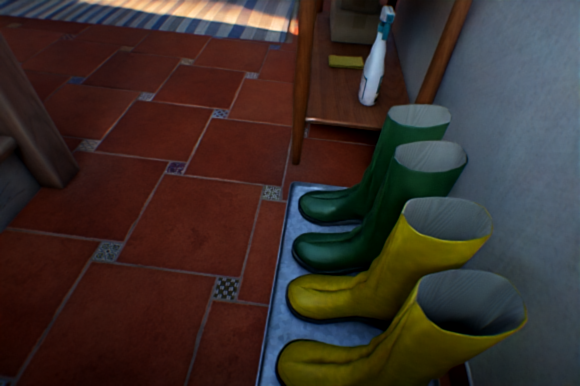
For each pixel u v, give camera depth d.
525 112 0.535
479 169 0.657
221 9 1.980
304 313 0.706
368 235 0.729
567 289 0.411
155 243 0.838
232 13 1.948
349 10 1.279
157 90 1.329
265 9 2.033
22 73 0.760
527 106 0.532
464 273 0.432
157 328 0.696
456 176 0.575
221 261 0.816
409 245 0.497
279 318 0.725
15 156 0.839
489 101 0.651
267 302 0.753
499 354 0.527
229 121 1.218
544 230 0.462
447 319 0.518
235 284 0.777
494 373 0.533
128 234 0.853
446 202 0.522
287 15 1.990
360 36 1.311
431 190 0.590
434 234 0.576
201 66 1.494
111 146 1.078
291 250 0.824
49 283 0.747
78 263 0.785
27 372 0.625
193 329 0.700
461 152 0.590
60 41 1.560
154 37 1.662
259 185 1.005
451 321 0.515
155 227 0.872
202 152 1.090
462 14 0.704
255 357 0.671
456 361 0.442
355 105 1.011
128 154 1.058
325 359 0.618
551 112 0.476
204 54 1.574
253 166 1.061
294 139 0.997
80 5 1.868
